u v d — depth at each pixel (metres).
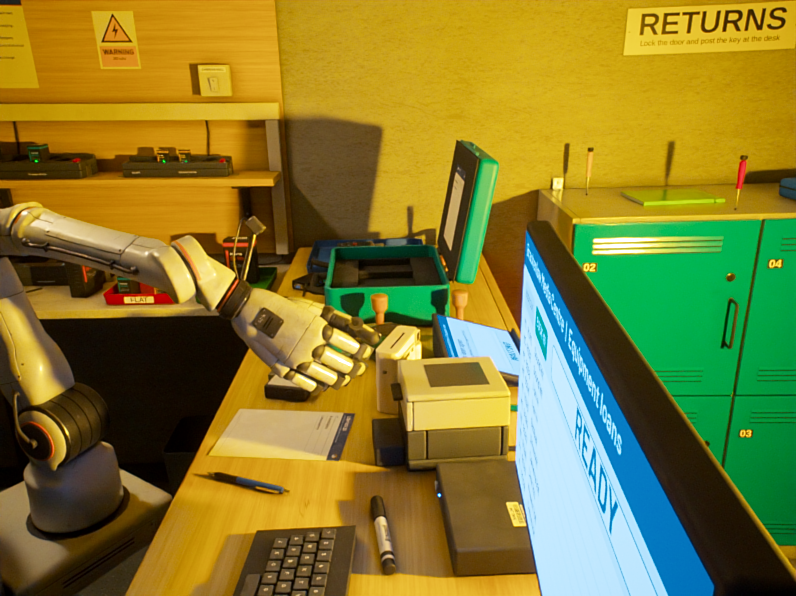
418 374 1.035
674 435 0.307
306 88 2.108
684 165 2.189
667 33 2.055
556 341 0.532
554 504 0.546
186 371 2.431
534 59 2.081
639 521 0.318
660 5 2.034
